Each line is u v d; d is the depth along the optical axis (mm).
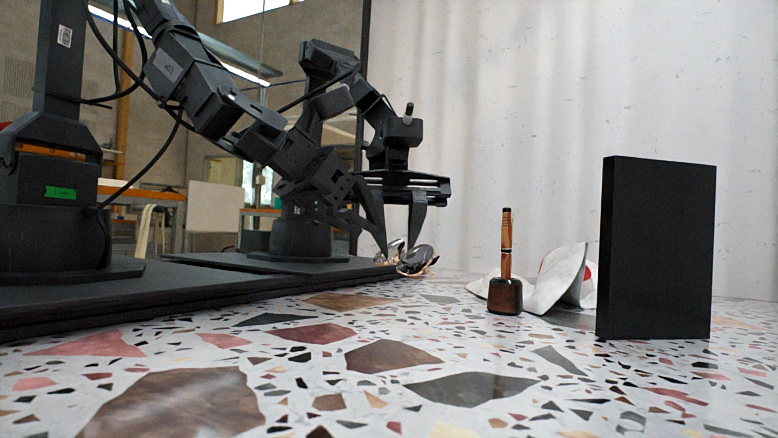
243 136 430
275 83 6640
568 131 1075
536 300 604
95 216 487
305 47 830
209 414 241
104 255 490
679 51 965
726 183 911
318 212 514
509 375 334
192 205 5565
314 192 432
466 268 1188
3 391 255
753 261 891
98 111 6332
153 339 380
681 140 956
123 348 350
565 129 1078
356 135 1355
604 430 246
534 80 1122
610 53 1035
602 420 260
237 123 7015
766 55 892
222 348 364
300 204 505
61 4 496
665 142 967
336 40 6097
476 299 700
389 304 614
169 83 428
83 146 522
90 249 490
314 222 841
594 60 1051
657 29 989
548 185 1103
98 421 225
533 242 1105
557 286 618
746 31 914
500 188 1160
